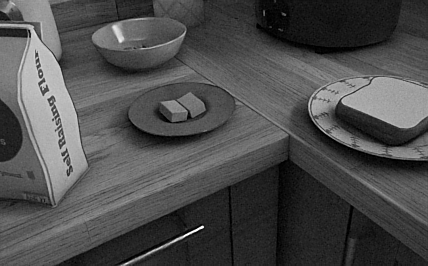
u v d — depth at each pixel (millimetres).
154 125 540
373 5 692
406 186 441
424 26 835
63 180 443
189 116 575
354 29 709
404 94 531
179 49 731
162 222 536
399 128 467
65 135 440
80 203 445
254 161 521
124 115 597
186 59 756
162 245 495
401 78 611
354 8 689
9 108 377
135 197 448
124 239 514
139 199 448
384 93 536
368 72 674
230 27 889
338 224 574
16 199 455
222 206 585
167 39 783
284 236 715
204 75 696
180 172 481
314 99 573
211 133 546
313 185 594
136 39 794
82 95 657
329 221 589
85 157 487
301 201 634
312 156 510
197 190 489
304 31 738
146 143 534
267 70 699
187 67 726
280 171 658
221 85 661
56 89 418
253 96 625
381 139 490
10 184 438
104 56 697
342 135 498
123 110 610
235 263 662
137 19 792
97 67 746
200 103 567
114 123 580
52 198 433
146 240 535
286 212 683
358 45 729
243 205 609
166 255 579
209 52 778
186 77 693
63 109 428
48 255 416
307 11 717
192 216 561
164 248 495
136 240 525
